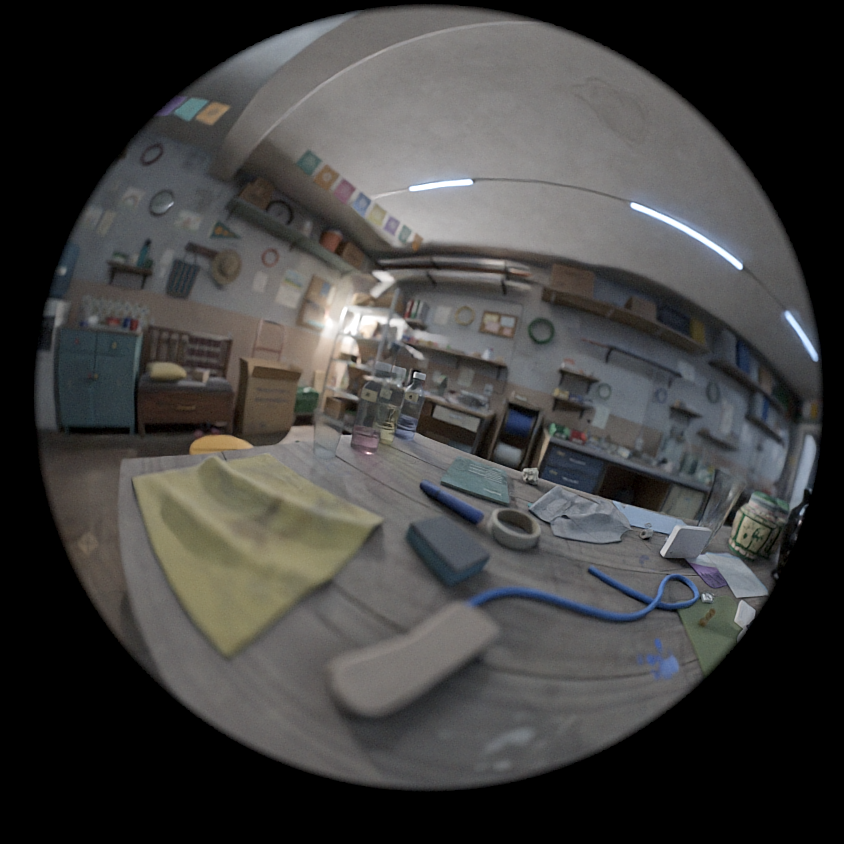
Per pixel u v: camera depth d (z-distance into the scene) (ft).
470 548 0.729
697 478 3.203
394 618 0.429
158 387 2.787
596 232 3.984
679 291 3.709
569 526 1.093
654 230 2.567
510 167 3.121
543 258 6.438
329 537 0.683
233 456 0.894
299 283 7.281
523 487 1.709
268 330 6.835
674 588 0.368
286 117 1.518
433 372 8.462
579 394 6.340
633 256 3.938
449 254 8.305
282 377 6.267
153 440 2.669
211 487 0.605
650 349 5.168
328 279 8.441
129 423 2.025
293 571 0.461
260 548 0.487
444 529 0.825
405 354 8.976
